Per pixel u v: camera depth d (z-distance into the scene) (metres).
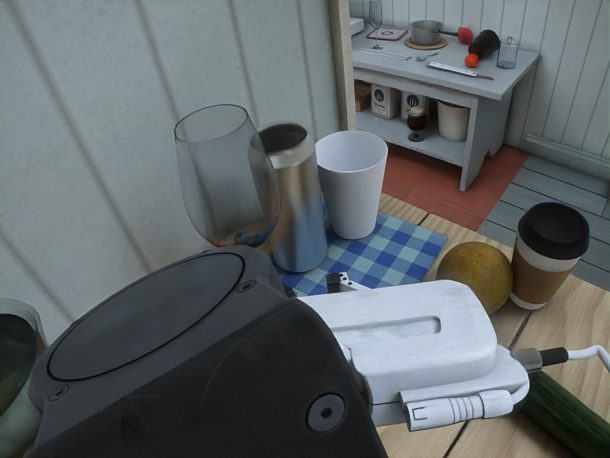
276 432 0.053
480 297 0.357
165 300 0.086
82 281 0.376
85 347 0.079
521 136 1.873
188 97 0.385
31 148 0.294
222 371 0.053
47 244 0.334
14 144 0.282
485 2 1.610
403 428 0.334
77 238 0.355
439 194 1.751
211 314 0.070
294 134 0.416
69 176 0.327
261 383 0.052
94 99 0.317
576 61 1.492
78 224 0.351
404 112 1.930
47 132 0.298
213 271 0.092
